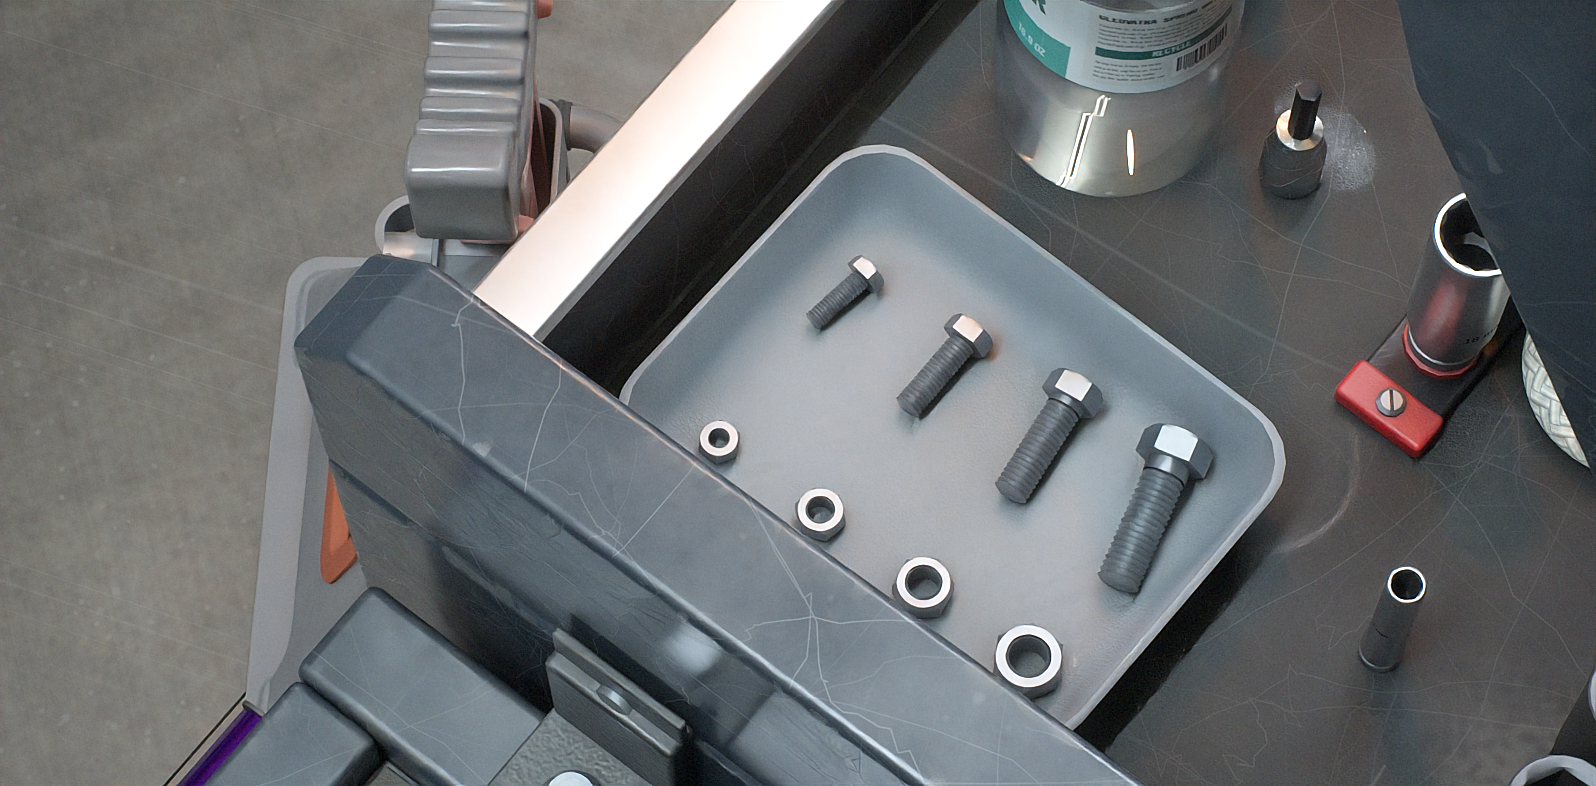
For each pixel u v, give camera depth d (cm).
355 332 87.6
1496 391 102.7
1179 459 100.0
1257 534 101.2
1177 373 100.6
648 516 85.4
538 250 97.4
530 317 96.6
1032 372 102.8
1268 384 102.9
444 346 87.1
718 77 99.3
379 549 98.8
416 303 87.5
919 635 84.2
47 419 208.5
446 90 158.1
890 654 84.0
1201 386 100.2
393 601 97.5
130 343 210.3
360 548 100.2
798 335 103.3
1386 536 101.1
